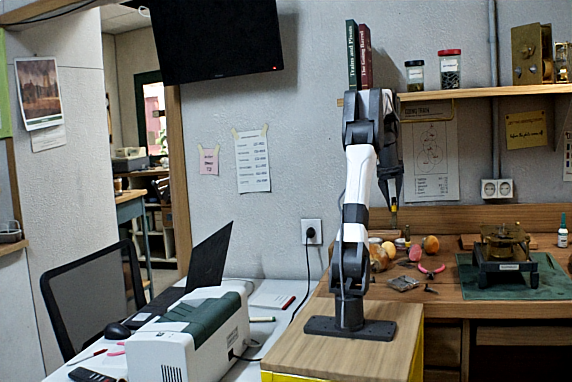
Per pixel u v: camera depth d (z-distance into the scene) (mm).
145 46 7546
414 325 951
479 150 1591
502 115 1548
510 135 1546
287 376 855
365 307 1067
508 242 1141
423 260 1402
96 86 2987
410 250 1395
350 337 927
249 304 1654
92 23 2934
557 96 1433
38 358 2431
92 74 2946
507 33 1502
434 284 1206
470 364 1664
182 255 2041
